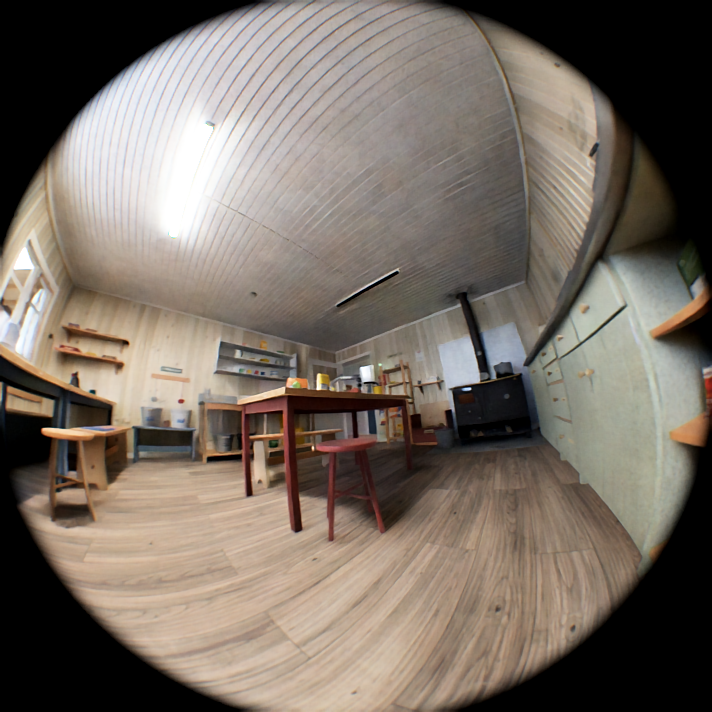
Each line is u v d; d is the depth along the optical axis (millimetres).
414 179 1282
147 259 1567
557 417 1029
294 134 897
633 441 219
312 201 1450
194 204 1210
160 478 1235
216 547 554
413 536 667
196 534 609
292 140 936
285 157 1053
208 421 2662
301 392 995
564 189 682
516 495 764
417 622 253
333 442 968
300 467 2130
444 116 767
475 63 352
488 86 479
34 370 282
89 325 1515
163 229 1318
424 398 3520
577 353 554
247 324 3442
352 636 232
